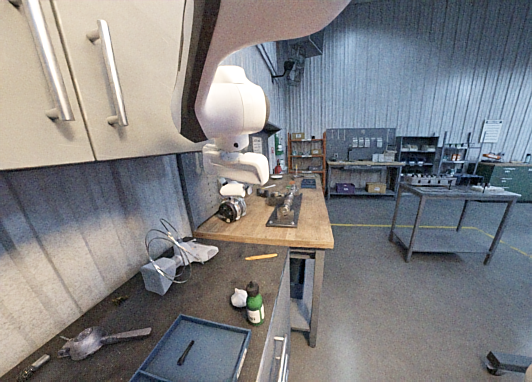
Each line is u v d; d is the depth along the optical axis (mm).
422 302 1291
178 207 821
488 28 2850
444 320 1127
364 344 1039
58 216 379
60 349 323
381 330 1115
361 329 1138
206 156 466
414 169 3938
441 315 1166
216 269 596
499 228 1486
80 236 423
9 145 154
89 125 225
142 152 315
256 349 338
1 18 142
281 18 127
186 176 807
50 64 159
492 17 2790
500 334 988
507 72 2998
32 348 324
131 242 578
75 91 209
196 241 785
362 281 1582
